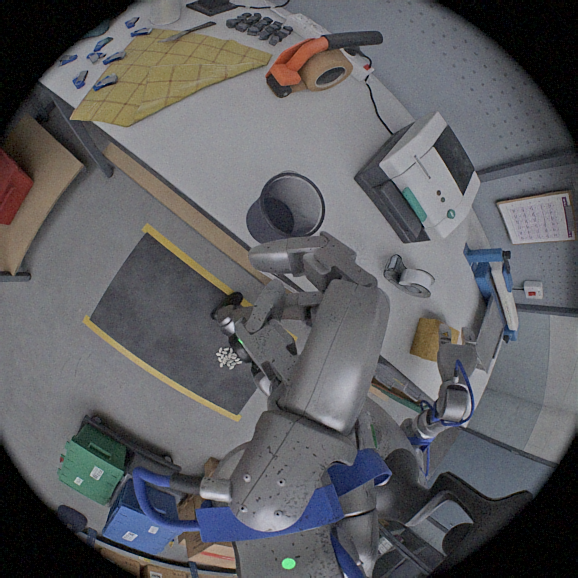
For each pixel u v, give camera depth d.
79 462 0.635
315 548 0.056
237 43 0.331
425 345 0.489
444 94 0.397
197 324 1.190
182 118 0.318
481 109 0.355
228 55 0.331
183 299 1.159
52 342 0.871
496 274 0.561
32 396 0.781
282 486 0.075
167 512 0.668
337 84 0.398
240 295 1.250
